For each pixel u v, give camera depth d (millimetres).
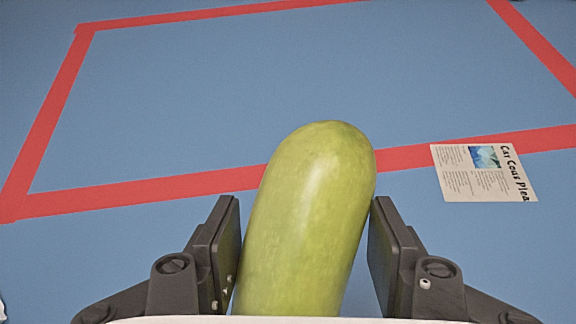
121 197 390
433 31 545
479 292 95
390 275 107
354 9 602
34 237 366
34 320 313
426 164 388
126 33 607
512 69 476
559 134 401
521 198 353
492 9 572
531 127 410
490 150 393
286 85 490
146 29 611
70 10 675
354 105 455
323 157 128
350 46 536
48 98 509
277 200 129
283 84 491
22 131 469
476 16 562
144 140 443
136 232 361
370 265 139
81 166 423
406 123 429
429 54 510
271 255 124
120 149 436
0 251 358
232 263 129
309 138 135
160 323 69
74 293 325
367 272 318
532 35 520
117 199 388
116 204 384
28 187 408
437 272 96
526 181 365
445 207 353
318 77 495
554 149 388
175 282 92
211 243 107
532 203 349
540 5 569
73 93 513
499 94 448
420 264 98
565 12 552
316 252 122
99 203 387
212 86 500
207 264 106
